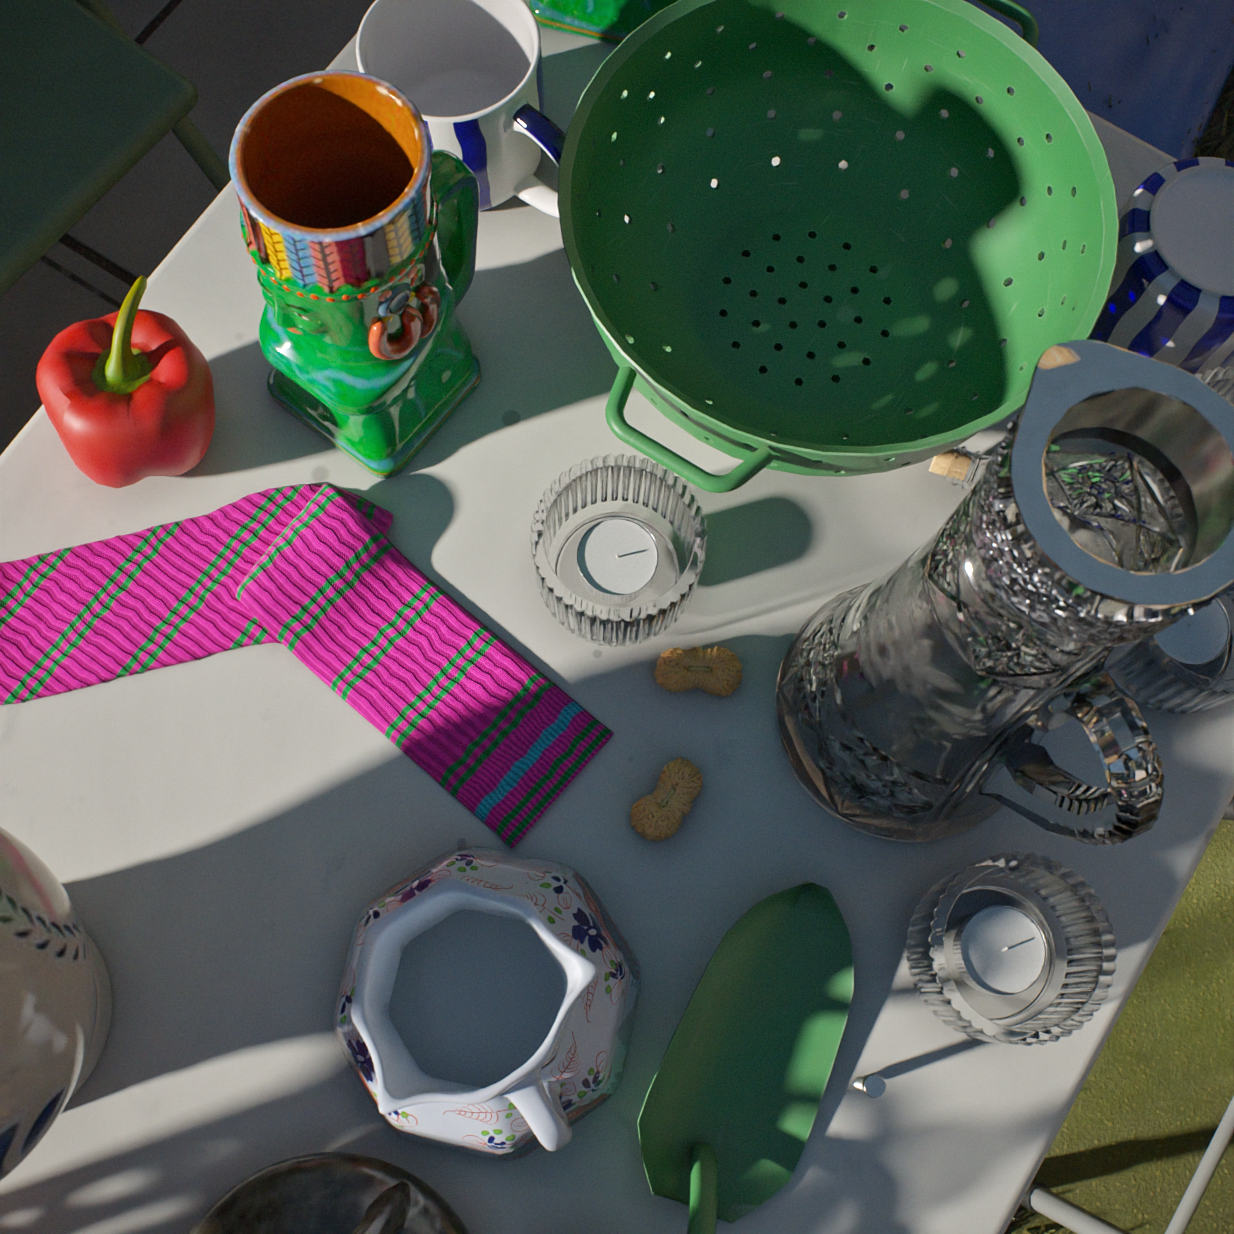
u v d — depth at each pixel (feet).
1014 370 2.152
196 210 5.171
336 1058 2.027
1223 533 1.255
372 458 2.245
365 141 1.908
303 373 2.081
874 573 2.254
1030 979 1.974
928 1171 1.995
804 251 2.353
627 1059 2.034
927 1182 1.991
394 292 1.882
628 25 2.494
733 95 2.292
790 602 2.237
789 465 2.011
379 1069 1.630
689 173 2.317
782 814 2.140
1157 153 2.494
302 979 2.059
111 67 3.655
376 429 2.183
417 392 2.179
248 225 1.797
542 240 2.417
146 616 2.201
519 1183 1.983
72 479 2.278
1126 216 2.152
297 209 1.991
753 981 2.033
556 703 2.172
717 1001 1.995
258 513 2.252
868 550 2.265
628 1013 1.995
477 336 2.363
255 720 2.169
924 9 2.133
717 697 2.191
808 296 2.329
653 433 2.317
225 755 2.152
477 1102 1.598
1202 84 5.306
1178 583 1.218
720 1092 2.008
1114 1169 4.265
